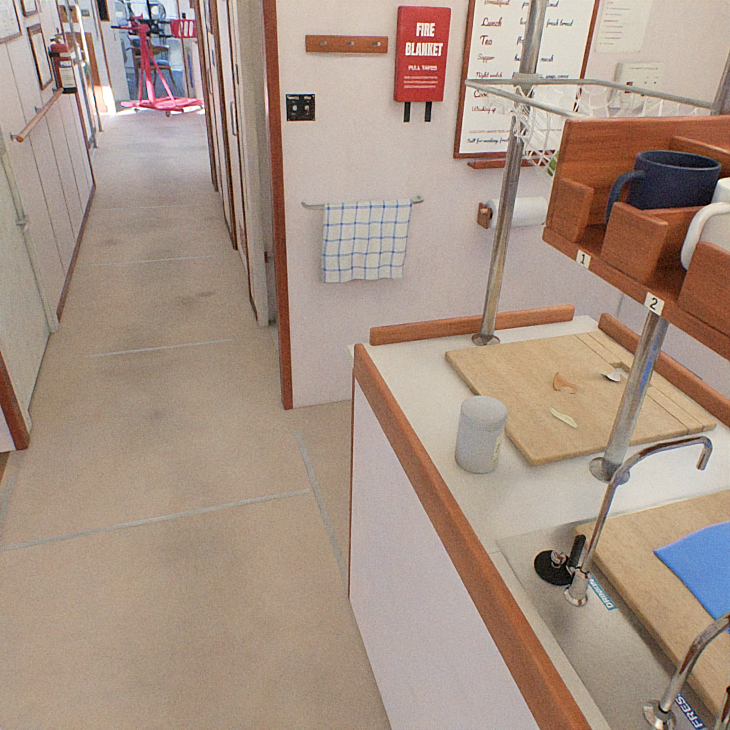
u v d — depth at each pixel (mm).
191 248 4266
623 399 947
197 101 8993
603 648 745
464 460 1012
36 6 3759
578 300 2857
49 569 1892
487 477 1007
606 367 1291
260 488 2234
